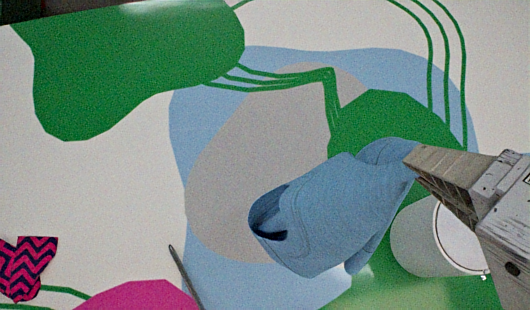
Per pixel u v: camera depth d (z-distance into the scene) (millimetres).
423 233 535
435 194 225
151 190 660
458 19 764
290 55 727
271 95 707
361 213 277
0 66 698
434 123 710
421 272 607
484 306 640
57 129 676
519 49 757
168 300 622
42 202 647
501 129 715
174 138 682
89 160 666
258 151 683
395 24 753
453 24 761
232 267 638
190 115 692
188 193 662
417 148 227
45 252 619
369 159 353
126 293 621
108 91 696
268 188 670
